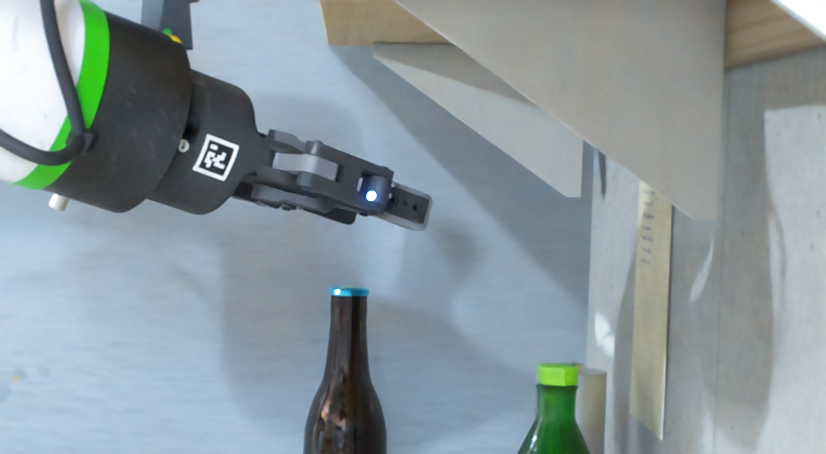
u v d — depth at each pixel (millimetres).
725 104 1008
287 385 1573
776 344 874
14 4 848
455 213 1557
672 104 918
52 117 859
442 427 1574
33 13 853
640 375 1261
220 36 1547
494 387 1570
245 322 1569
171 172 919
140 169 896
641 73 917
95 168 888
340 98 1549
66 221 1564
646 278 1247
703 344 1053
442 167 1553
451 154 1552
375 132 1552
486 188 1554
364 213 970
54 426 1581
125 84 878
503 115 1466
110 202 915
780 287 869
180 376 1575
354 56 1546
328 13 1188
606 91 918
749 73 948
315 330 1568
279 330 1569
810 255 813
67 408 1579
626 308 1347
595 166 1539
